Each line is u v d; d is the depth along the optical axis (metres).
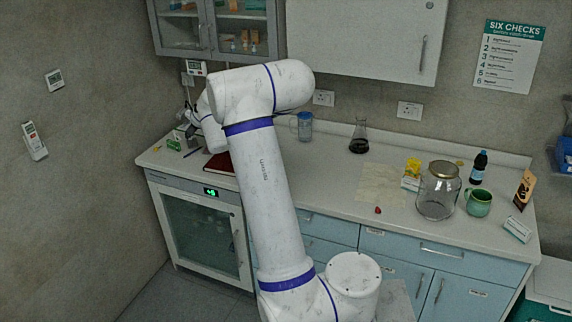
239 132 0.927
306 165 1.789
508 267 1.333
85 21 1.557
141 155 1.925
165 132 2.236
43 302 1.605
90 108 1.689
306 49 1.503
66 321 1.750
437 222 1.428
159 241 2.378
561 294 1.512
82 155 1.697
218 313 2.138
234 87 0.912
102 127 1.779
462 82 1.618
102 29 1.653
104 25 1.658
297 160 1.828
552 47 1.382
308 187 1.649
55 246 1.633
